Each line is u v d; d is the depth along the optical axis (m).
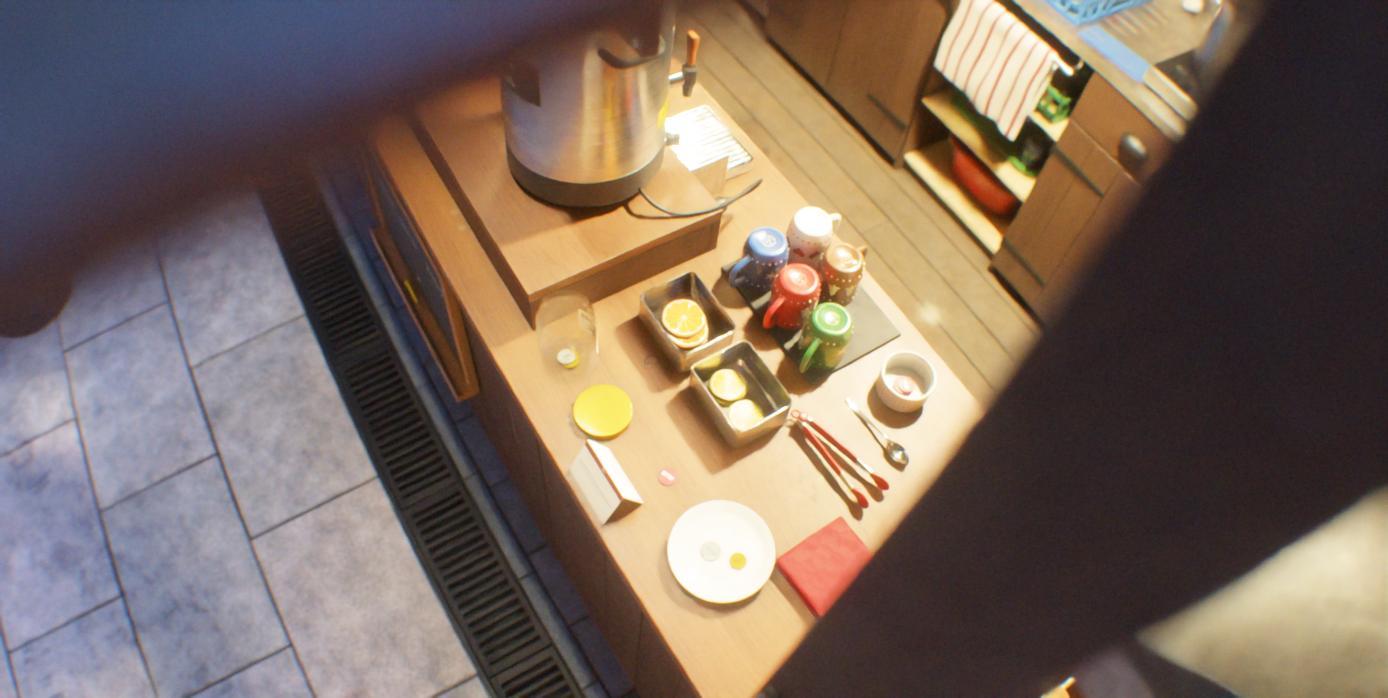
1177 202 0.167
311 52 0.059
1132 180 0.176
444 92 0.069
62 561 1.995
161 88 0.056
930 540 0.322
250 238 0.069
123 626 1.935
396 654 1.997
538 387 1.332
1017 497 0.263
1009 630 0.298
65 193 0.054
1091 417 0.219
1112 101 2.032
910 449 1.334
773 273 1.414
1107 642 0.250
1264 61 0.135
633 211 1.399
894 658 0.399
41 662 1.850
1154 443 0.202
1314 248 0.143
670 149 1.479
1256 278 0.157
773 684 0.605
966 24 2.261
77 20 0.060
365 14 0.060
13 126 0.054
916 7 2.482
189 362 2.349
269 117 0.061
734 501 1.265
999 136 2.626
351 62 0.061
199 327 2.408
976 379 2.557
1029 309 2.716
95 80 0.056
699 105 1.687
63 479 2.113
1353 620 0.461
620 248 1.358
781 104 3.102
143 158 0.056
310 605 2.032
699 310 1.391
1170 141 0.162
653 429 1.313
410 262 1.990
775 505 1.267
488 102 0.073
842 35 2.844
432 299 1.904
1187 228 0.168
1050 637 0.277
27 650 1.859
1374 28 0.114
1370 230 0.130
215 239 0.066
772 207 1.563
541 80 0.074
